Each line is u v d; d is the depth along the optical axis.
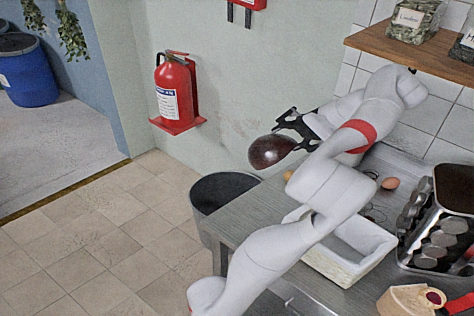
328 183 0.618
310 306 1.175
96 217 2.339
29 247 2.190
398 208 1.344
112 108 2.395
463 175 1.033
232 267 0.781
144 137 2.649
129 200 2.432
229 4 1.519
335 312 1.086
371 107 0.742
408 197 1.379
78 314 1.926
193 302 0.881
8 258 2.141
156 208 2.390
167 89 1.899
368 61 1.320
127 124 2.480
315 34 1.396
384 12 1.190
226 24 1.642
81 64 2.751
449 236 1.009
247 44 1.633
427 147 1.373
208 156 2.389
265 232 0.743
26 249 2.181
